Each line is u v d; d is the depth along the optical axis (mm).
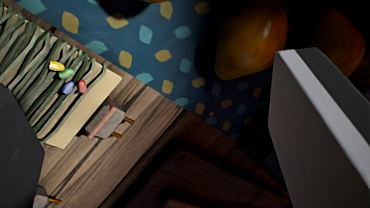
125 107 330
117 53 292
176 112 368
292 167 60
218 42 308
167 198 398
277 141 68
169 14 296
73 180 351
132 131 353
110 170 369
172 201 399
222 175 450
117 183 386
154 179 386
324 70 54
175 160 385
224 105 400
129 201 391
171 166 387
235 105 410
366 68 511
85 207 383
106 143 345
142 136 364
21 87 240
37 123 276
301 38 399
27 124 66
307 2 370
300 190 57
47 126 269
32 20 233
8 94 61
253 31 284
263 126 436
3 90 61
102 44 281
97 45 279
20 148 62
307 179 52
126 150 364
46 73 245
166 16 295
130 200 391
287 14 366
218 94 384
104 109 292
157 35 302
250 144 437
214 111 397
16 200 59
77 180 354
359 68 501
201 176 428
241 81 390
